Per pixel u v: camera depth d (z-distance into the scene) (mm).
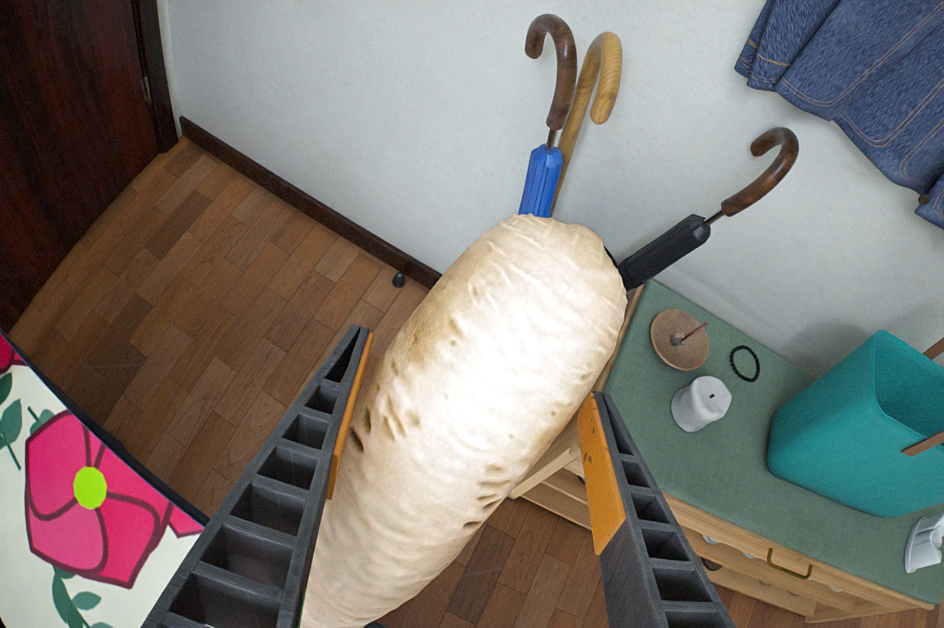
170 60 1108
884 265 858
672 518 102
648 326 986
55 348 930
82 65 815
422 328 110
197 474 973
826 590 1147
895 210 777
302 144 1182
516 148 978
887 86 603
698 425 892
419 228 1249
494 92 903
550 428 109
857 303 940
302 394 92
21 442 233
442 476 102
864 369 725
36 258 911
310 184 1283
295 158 1229
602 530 104
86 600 211
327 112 1076
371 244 1342
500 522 1177
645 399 914
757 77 656
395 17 850
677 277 1068
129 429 945
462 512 107
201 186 1280
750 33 641
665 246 834
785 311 1025
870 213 801
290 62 1003
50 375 899
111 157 1064
